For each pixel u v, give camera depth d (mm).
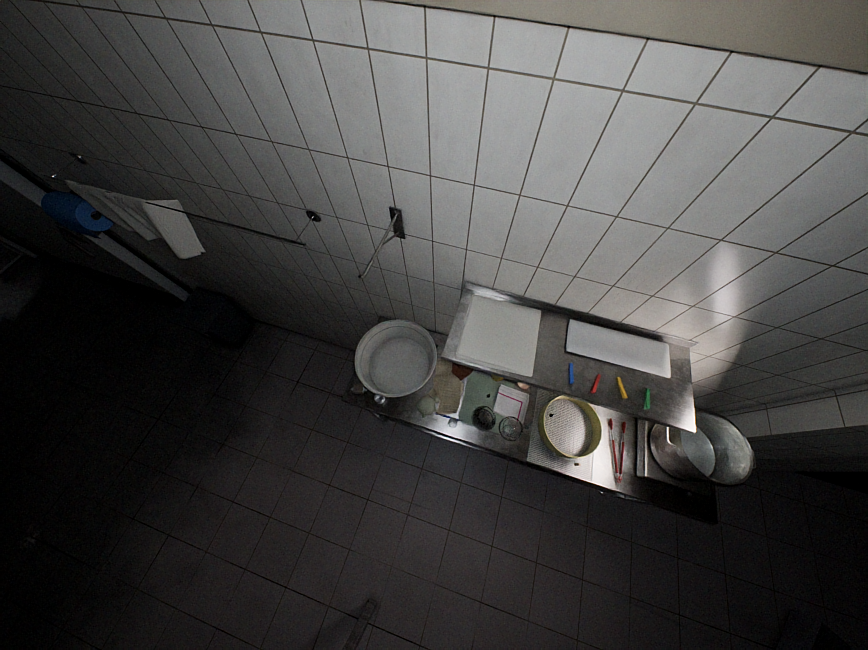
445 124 644
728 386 1218
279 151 855
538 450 1378
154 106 848
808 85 429
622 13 360
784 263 680
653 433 1310
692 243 709
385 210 935
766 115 472
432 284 1233
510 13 390
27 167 1431
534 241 858
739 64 433
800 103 447
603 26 375
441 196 819
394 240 1054
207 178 1070
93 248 1948
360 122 700
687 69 455
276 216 1148
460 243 962
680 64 452
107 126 986
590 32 453
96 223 1449
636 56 460
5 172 1426
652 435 1311
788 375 1034
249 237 1362
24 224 1964
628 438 1409
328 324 2140
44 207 1397
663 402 974
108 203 1164
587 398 978
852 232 579
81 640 1708
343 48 575
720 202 609
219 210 1237
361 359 1461
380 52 562
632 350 1035
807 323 810
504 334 1077
